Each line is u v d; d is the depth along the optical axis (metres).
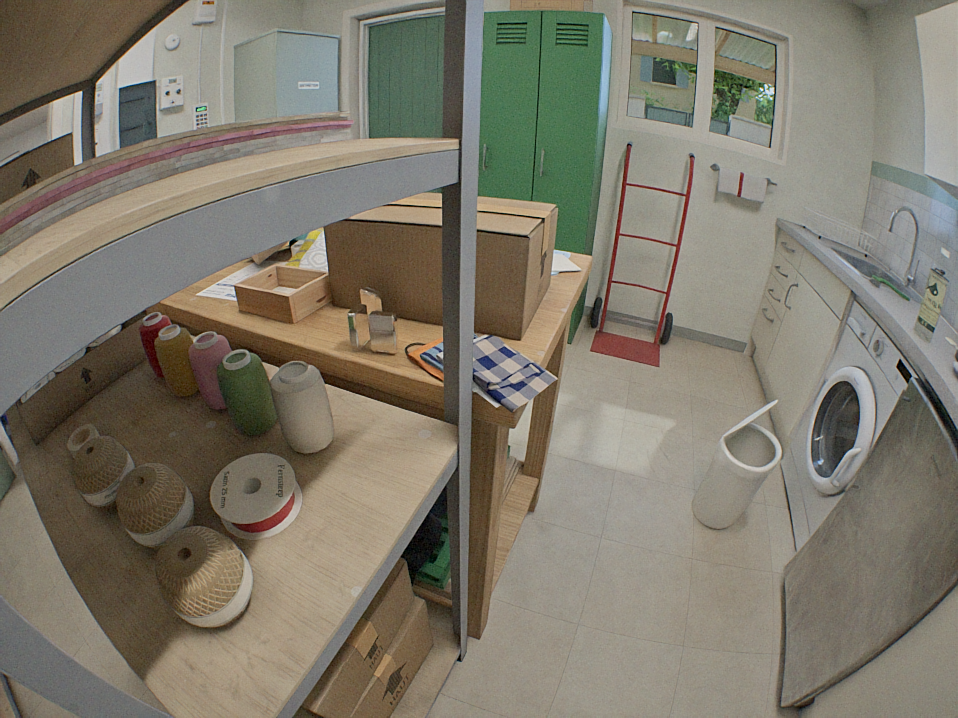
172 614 0.246
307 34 1.963
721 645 0.881
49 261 0.069
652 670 0.855
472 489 0.624
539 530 1.301
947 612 0.215
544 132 1.814
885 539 0.550
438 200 0.691
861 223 1.630
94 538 0.282
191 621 0.222
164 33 1.321
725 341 2.378
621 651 0.920
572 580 1.135
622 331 2.528
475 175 0.335
